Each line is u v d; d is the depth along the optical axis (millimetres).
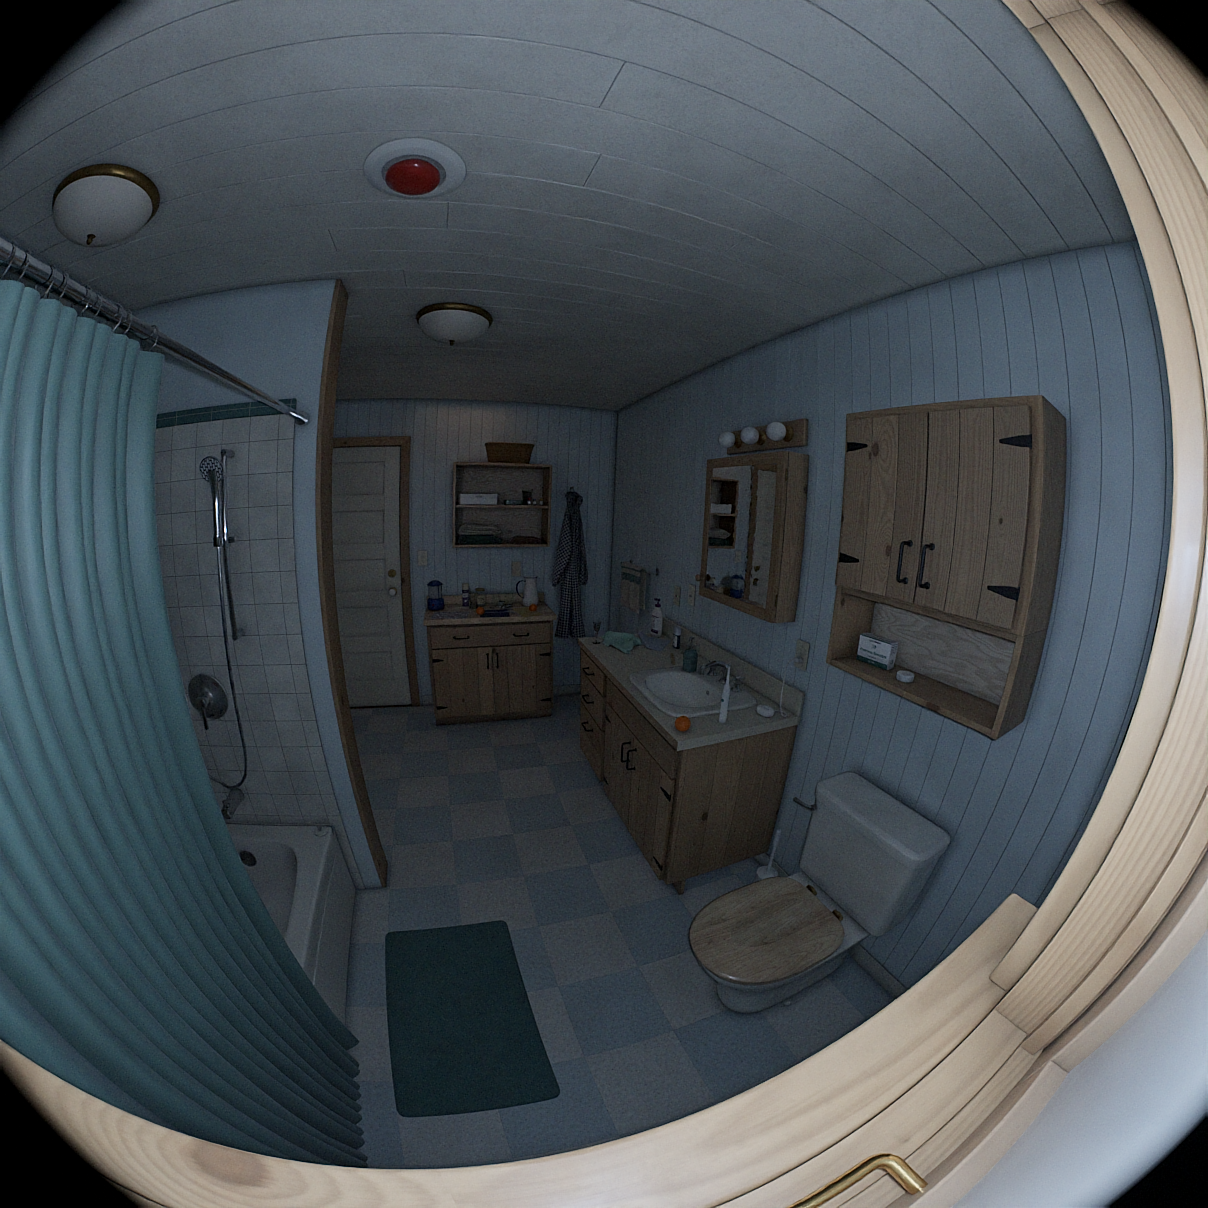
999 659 923
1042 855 722
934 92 307
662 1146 92
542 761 2754
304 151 475
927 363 1055
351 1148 370
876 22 206
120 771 324
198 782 523
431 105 455
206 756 1189
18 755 152
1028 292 692
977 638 989
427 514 3131
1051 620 790
